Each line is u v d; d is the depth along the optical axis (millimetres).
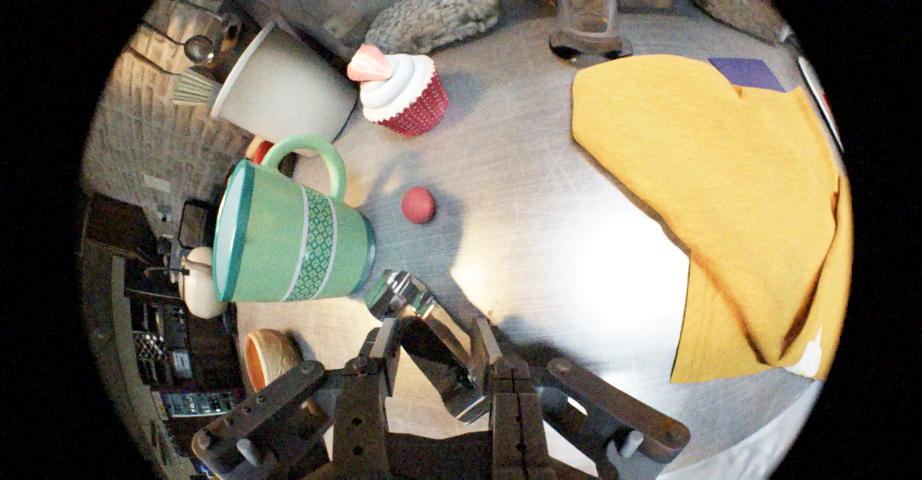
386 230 178
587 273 116
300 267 116
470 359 128
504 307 132
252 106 145
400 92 139
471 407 91
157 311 1343
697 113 75
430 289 153
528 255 131
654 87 89
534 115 144
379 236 180
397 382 151
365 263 167
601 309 109
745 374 52
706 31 78
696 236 80
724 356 66
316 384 58
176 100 74
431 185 168
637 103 97
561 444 99
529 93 149
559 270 123
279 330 236
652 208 105
